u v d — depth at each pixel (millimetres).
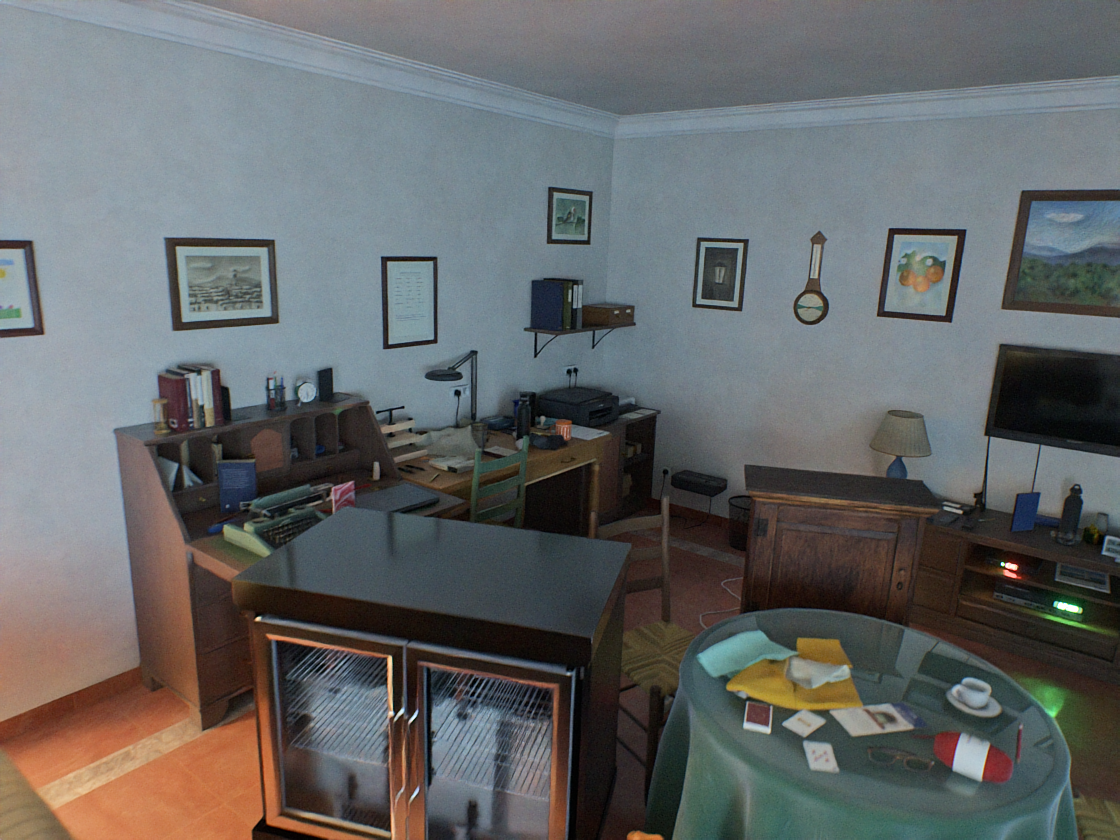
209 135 2978
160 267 2919
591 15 2702
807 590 2791
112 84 2681
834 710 1886
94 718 2906
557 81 3861
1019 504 3632
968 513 3873
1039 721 1877
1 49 2416
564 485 4707
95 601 2946
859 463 4455
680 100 4263
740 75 3580
